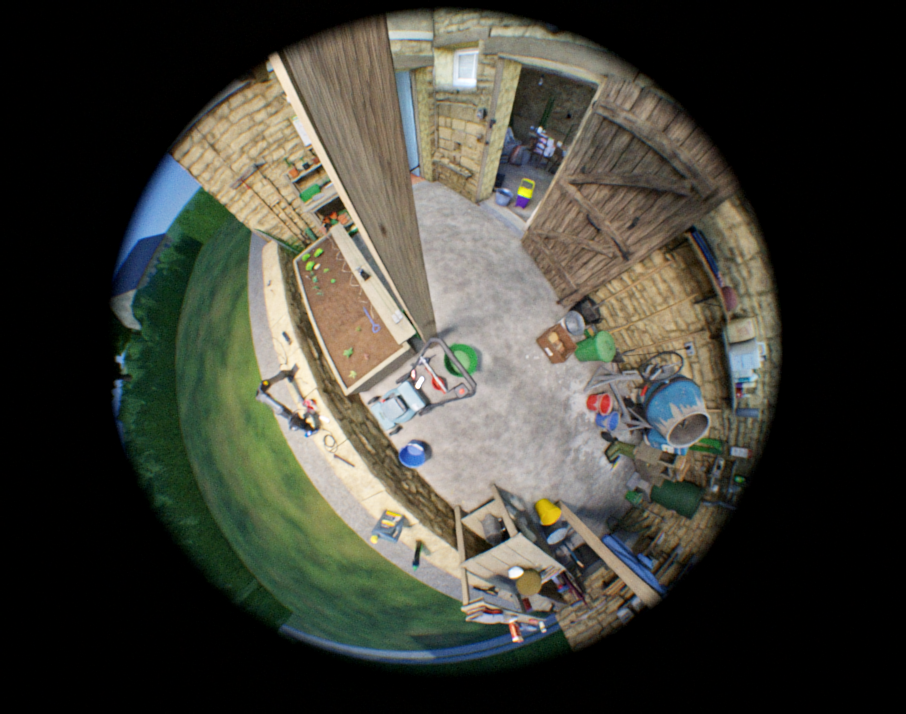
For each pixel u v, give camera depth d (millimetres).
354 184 151
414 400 1413
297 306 1381
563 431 1518
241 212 796
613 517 1075
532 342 1723
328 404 1049
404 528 821
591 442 1465
